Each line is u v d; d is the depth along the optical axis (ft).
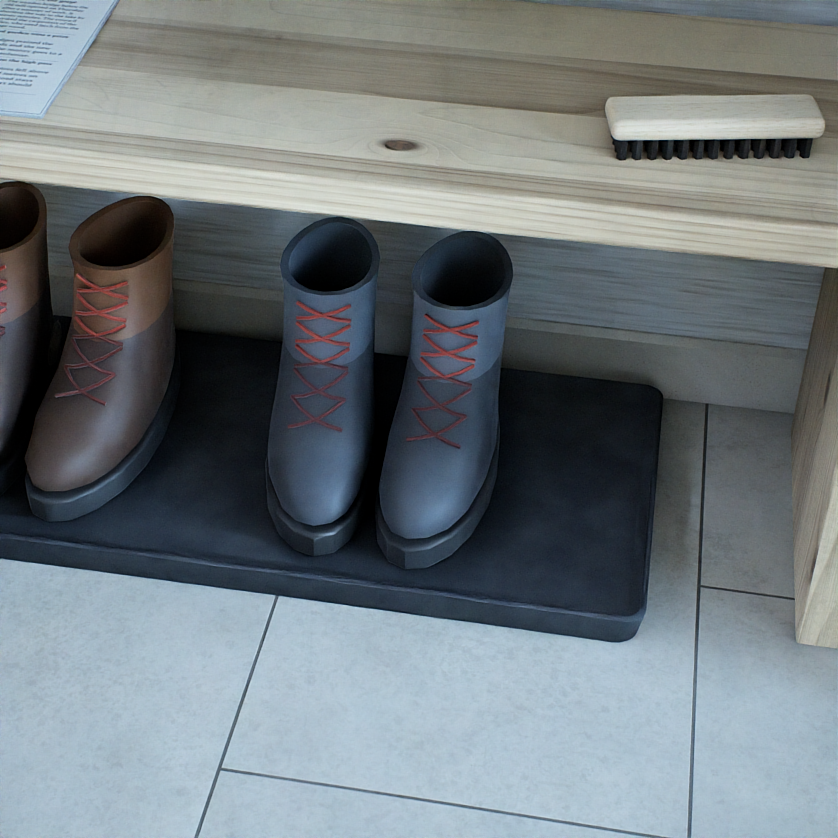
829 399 4.814
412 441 5.055
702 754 4.618
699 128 4.187
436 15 4.925
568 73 4.639
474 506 5.114
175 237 5.879
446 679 4.817
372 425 5.269
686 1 5.008
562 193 4.119
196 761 4.565
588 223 4.101
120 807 4.441
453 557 5.069
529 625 4.940
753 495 5.491
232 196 4.237
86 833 4.374
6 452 5.246
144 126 4.355
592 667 4.866
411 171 4.194
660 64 4.690
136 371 5.265
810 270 5.511
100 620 4.984
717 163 4.249
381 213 4.189
